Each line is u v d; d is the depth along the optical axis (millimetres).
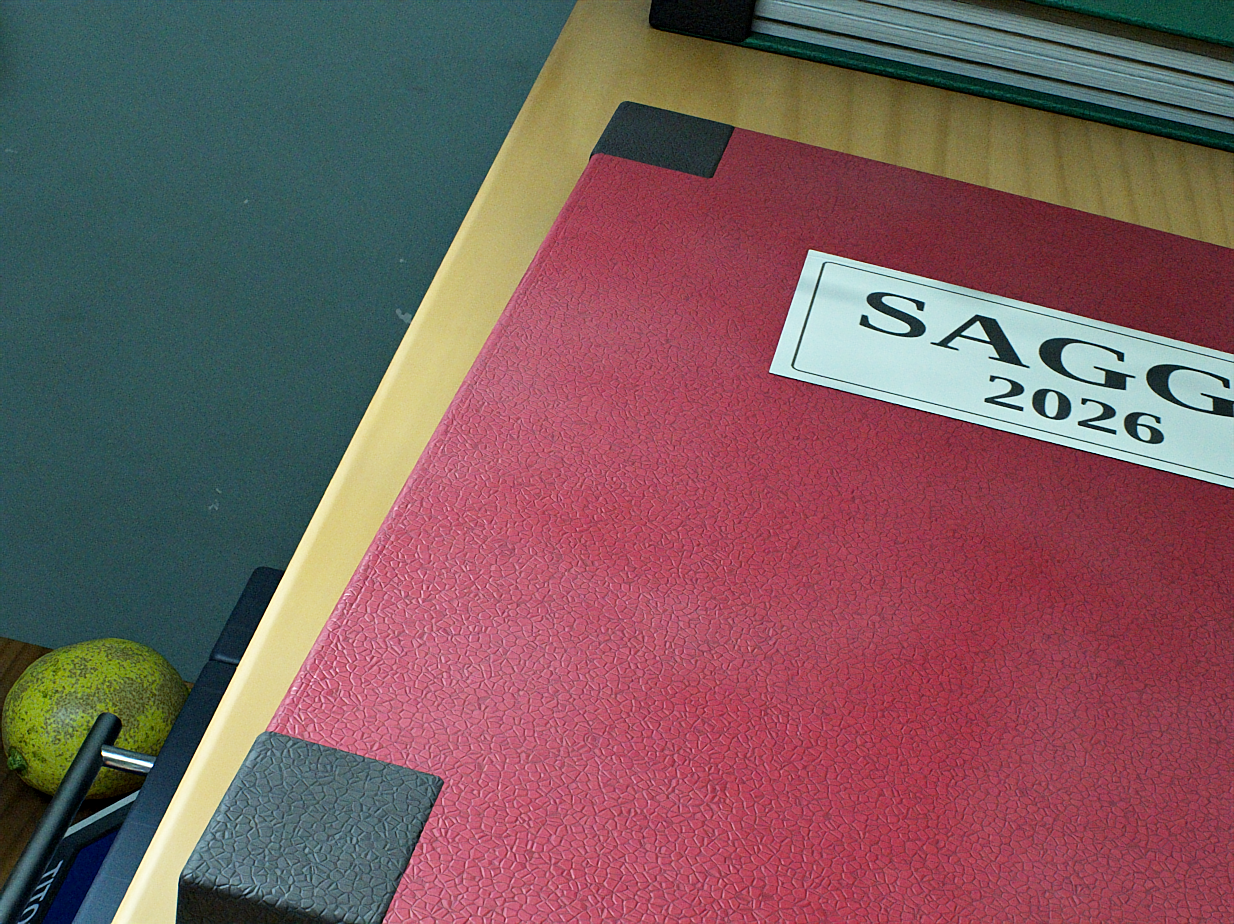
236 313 1204
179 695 1129
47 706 1092
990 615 340
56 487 1269
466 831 281
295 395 1222
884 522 357
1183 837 303
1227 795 312
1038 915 285
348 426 1226
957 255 444
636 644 320
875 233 446
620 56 563
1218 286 453
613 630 321
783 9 580
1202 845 302
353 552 367
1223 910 291
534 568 331
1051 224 464
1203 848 301
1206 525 373
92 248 1198
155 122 1160
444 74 1129
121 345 1222
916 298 425
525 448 358
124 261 1199
